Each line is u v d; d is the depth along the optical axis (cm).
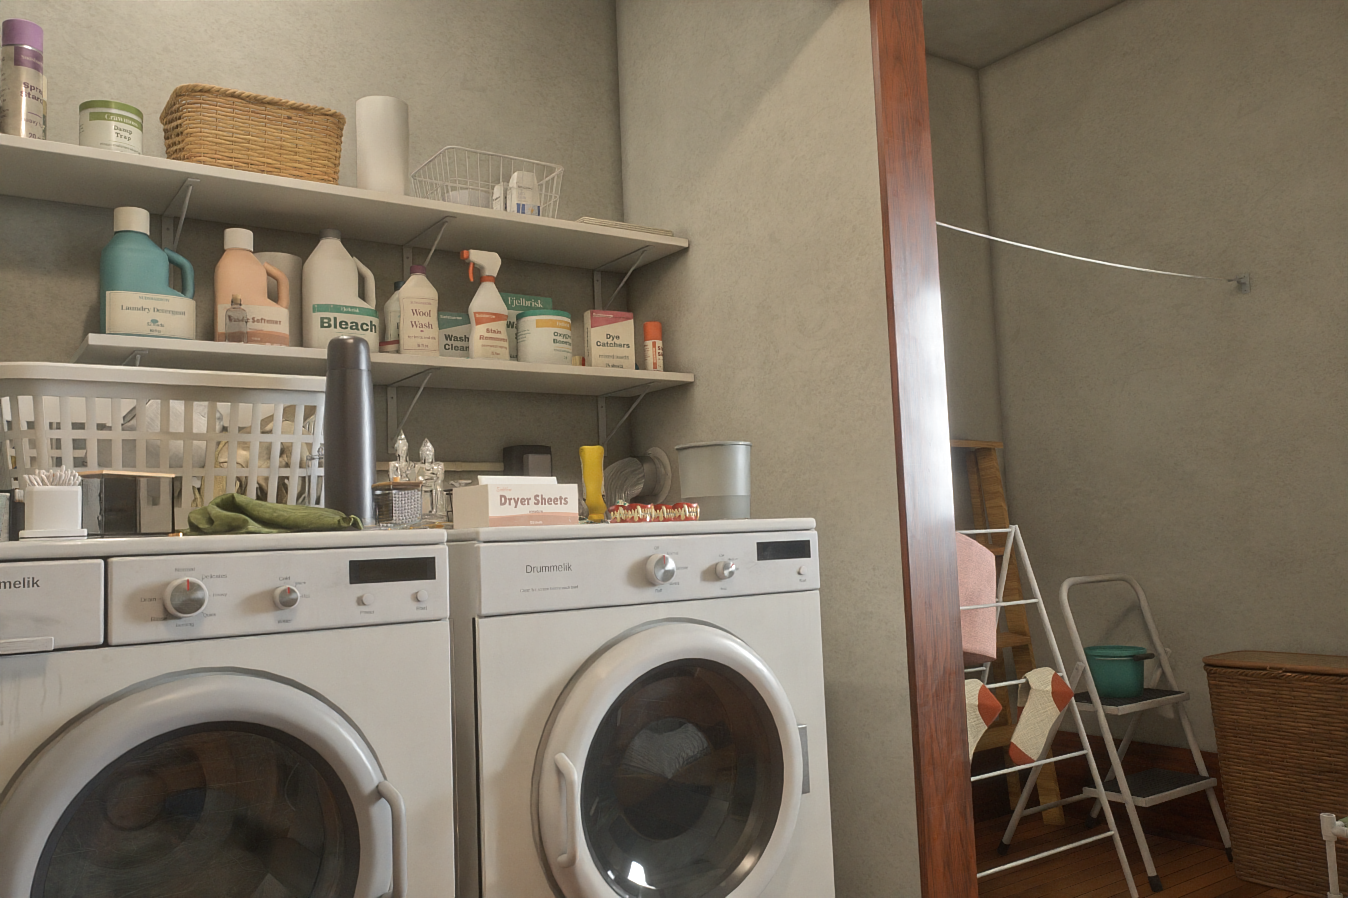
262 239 239.3
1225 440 313.9
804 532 198.2
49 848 125.0
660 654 172.5
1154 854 308.5
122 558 134.9
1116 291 343.5
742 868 179.9
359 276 251.2
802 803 192.3
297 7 248.8
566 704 165.4
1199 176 321.7
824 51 230.0
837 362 225.1
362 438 168.3
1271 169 304.4
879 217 215.9
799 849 190.9
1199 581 319.6
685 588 181.7
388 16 261.5
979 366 375.0
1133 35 340.1
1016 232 375.4
